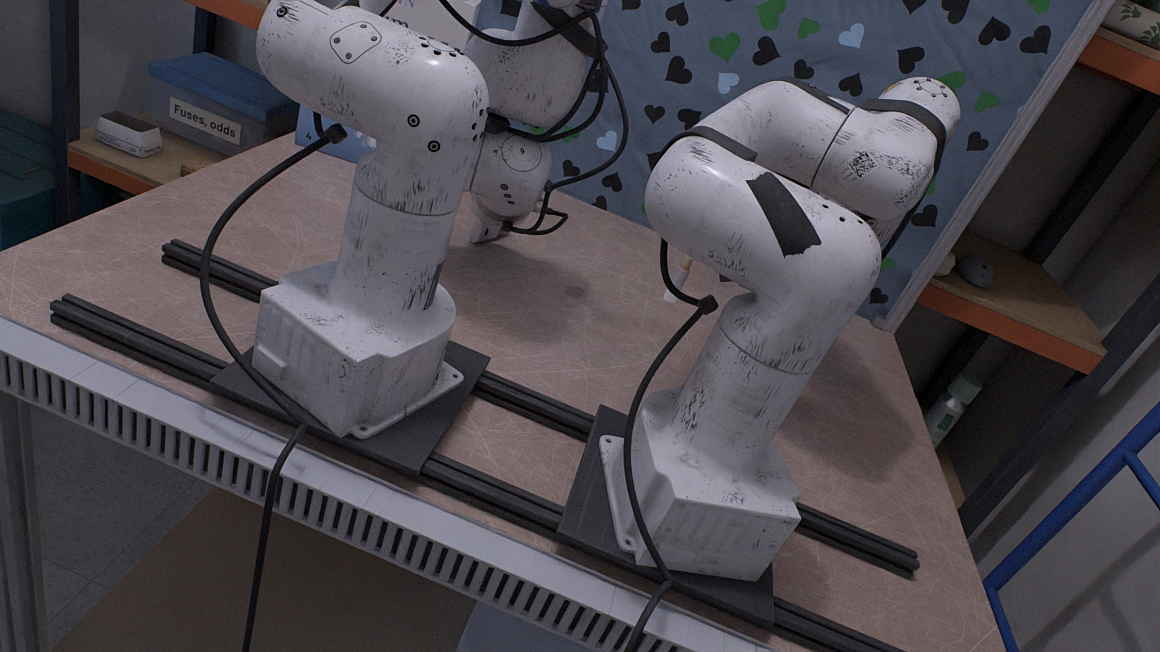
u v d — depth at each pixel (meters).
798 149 0.635
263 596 1.122
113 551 1.338
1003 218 1.578
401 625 1.159
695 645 0.541
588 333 0.858
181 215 0.780
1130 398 1.275
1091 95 1.437
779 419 0.538
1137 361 1.294
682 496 0.514
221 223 0.514
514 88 0.712
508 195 0.779
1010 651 1.019
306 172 0.961
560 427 0.686
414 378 0.581
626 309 0.939
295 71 0.490
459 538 0.551
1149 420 0.949
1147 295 1.156
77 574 1.281
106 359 0.577
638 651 0.551
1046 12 0.945
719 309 1.033
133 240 0.716
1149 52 0.996
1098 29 0.998
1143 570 1.104
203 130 1.618
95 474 1.457
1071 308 1.341
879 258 0.478
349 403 0.538
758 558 0.557
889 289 1.158
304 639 1.087
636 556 0.551
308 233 0.836
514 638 1.017
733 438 0.538
